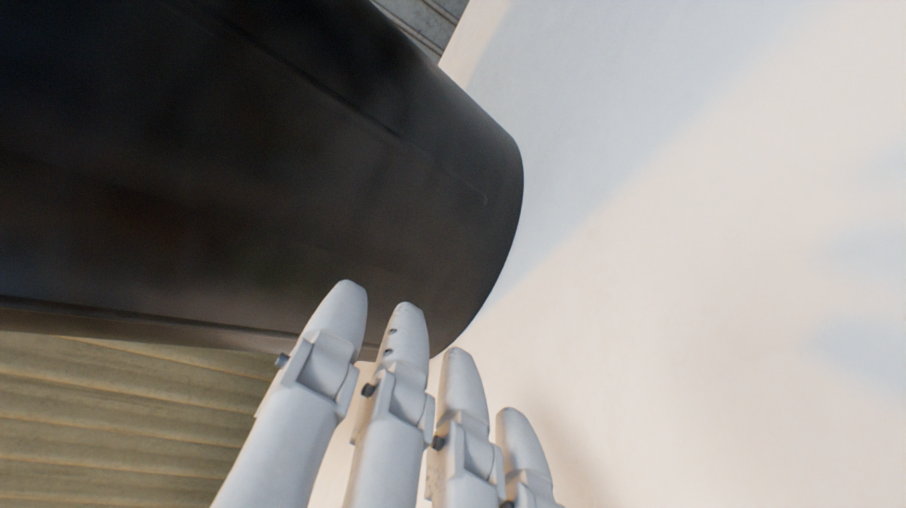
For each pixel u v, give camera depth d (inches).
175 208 6.19
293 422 2.74
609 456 6.08
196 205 6.30
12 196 5.33
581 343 7.25
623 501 5.68
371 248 8.01
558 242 8.71
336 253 7.71
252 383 29.11
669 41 8.19
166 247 6.42
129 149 5.65
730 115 6.50
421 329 4.62
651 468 5.54
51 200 5.52
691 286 6.00
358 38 7.80
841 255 4.70
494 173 9.77
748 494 4.60
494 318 9.55
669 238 6.59
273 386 3.13
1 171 5.16
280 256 7.26
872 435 3.99
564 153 9.67
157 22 5.57
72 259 6.06
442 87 9.46
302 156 6.88
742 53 6.73
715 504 4.81
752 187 5.81
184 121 5.88
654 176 7.28
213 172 6.25
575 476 6.41
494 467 3.65
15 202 5.38
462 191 8.98
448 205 8.77
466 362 4.75
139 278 6.60
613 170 8.16
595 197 8.29
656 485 5.41
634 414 6.00
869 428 4.03
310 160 6.97
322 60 7.09
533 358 8.07
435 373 10.75
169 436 27.64
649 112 7.94
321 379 3.22
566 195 9.05
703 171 6.53
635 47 8.97
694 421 5.32
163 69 5.65
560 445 6.84
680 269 6.24
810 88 5.65
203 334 8.18
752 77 6.43
